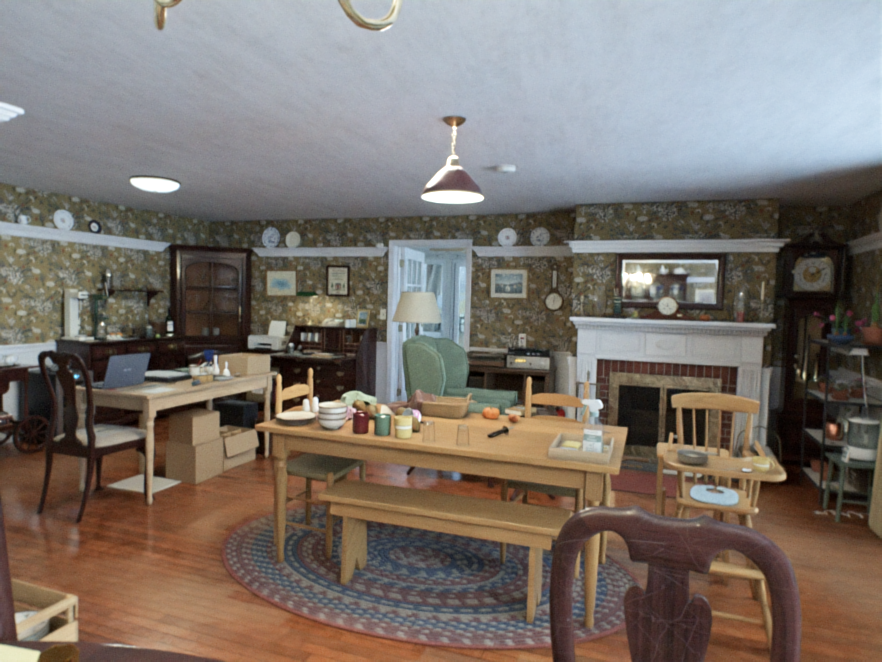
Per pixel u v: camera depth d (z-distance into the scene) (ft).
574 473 8.374
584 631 8.325
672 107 9.115
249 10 6.343
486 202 18.484
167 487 14.047
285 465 10.127
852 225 17.050
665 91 8.438
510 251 20.679
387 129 10.713
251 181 16.021
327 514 10.370
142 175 15.563
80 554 10.376
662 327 17.301
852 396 14.449
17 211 17.712
